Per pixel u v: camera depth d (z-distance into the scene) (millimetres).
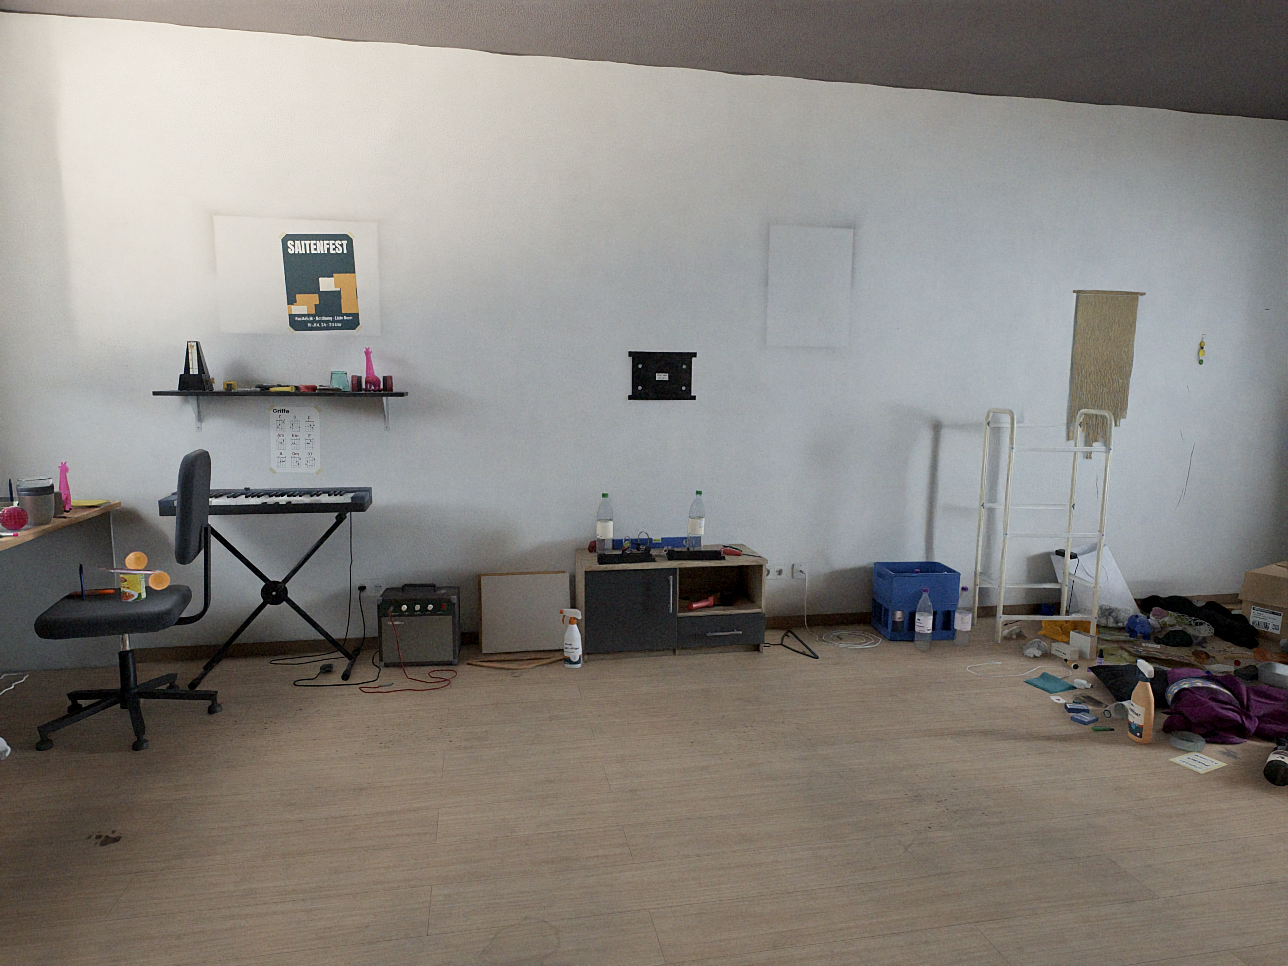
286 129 3519
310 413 3696
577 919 1971
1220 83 3940
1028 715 3195
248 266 3564
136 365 3531
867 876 2152
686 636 3784
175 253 3501
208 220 3509
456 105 3638
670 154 3850
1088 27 3330
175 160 3453
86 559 3541
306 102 3520
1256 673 3600
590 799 2529
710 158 3889
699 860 2216
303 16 3300
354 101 3556
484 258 3751
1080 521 4565
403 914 1983
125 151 3413
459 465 3858
